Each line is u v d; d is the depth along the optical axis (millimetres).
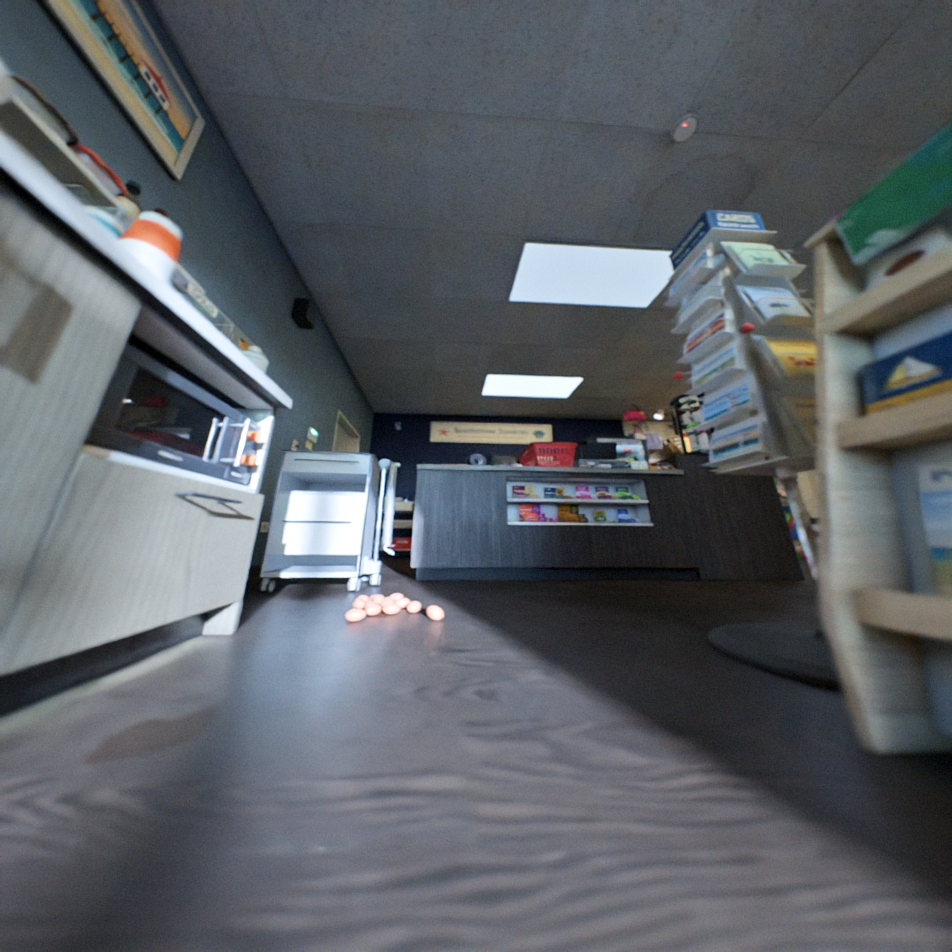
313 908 222
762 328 1011
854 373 569
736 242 1014
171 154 1294
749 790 330
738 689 552
